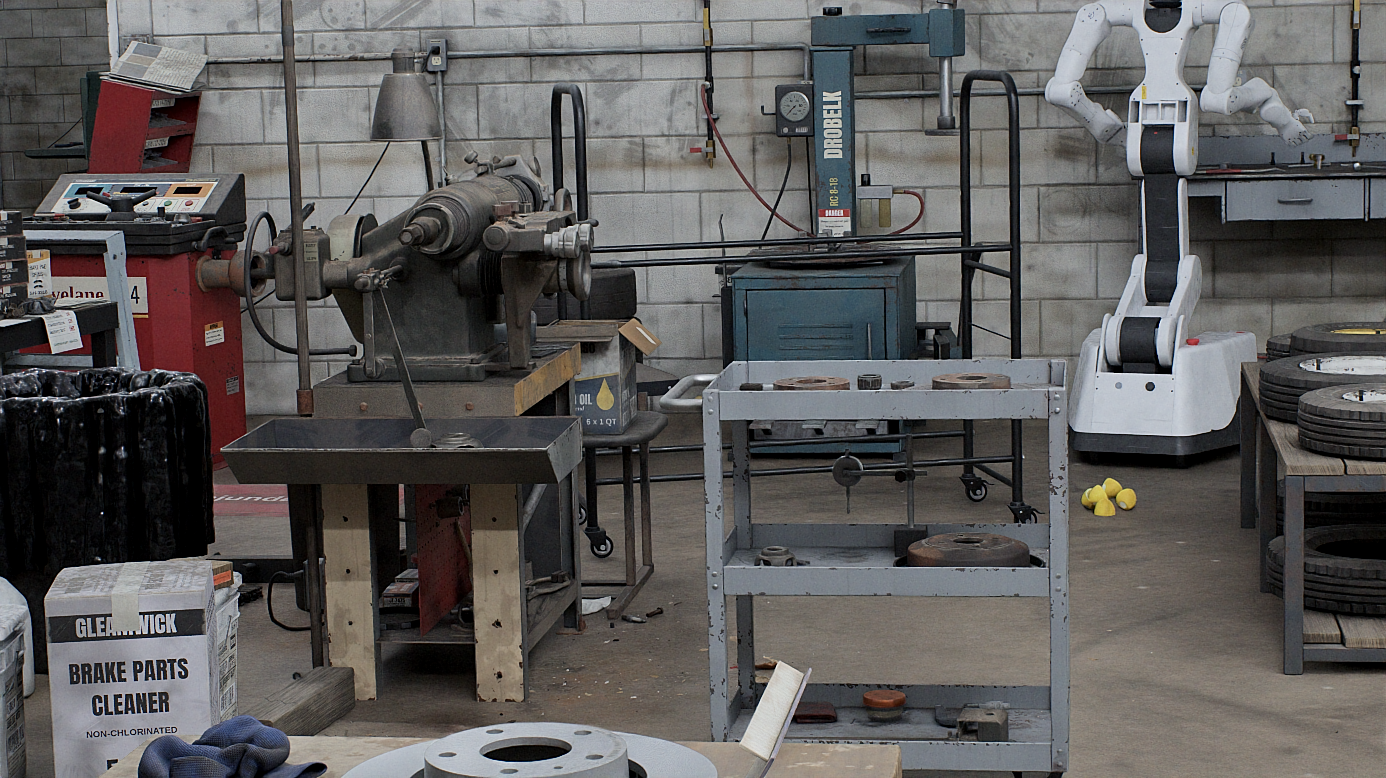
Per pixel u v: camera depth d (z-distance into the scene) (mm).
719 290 9165
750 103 9522
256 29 9752
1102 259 9416
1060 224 9419
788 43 9451
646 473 6869
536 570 6302
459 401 5571
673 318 9674
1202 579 6677
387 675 5913
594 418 6365
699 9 9501
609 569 6991
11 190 19202
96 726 4897
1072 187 9396
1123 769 5031
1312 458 5708
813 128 9154
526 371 5752
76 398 6299
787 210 9557
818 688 4998
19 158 19160
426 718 5536
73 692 4886
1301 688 5591
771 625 6298
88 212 8916
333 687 5510
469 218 5507
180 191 8912
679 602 6558
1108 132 8755
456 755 1923
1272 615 6265
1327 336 6628
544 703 5632
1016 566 4626
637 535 7443
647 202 9628
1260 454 6464
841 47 9071
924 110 9435
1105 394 8299
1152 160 8444
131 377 6321
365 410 5604
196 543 6085
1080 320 9457
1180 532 7281
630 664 5953
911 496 4841
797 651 6033
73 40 18974
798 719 4879
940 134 8974
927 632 6184
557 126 7439
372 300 5644
